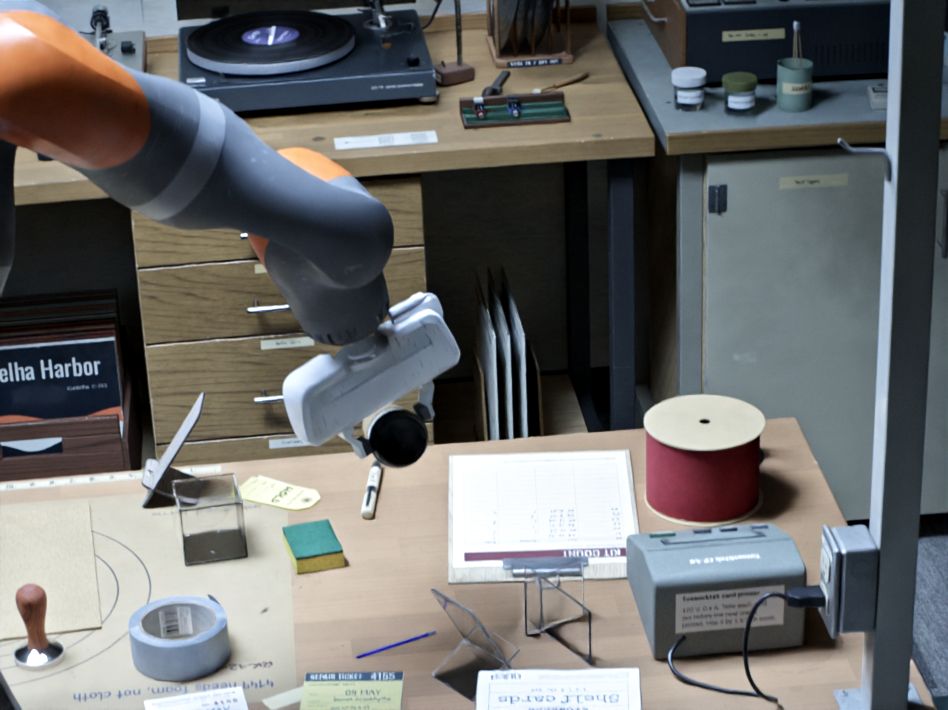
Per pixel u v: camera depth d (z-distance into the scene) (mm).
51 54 2279
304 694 2744
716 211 4269
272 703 2735
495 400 4538
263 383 4360
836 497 4599
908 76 2274
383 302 2656
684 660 2777
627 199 4268
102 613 2911
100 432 4472
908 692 2696
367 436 2778
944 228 4292
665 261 4742
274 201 2495
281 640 2845
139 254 4209
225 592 2941
